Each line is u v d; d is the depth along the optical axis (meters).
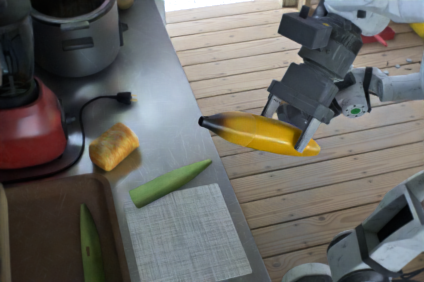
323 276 2.018
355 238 1.573
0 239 0.444
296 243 2.384
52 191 1.316
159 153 1.425
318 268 2.058
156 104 1.559
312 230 2.435
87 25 1.489
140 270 1.180
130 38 1.782
